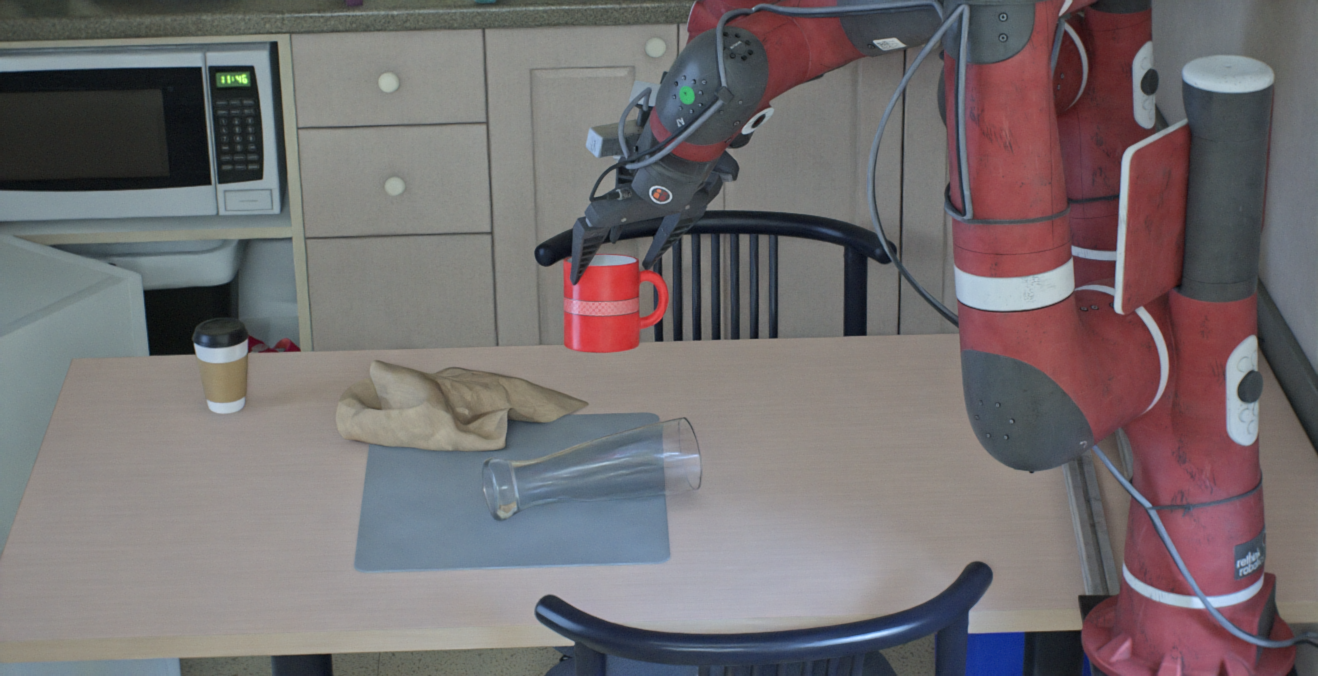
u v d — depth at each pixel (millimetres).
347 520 3211
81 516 3229
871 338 3640
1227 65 2620
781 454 3346
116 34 4270
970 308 2589
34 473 3328
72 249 4776
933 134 4428
